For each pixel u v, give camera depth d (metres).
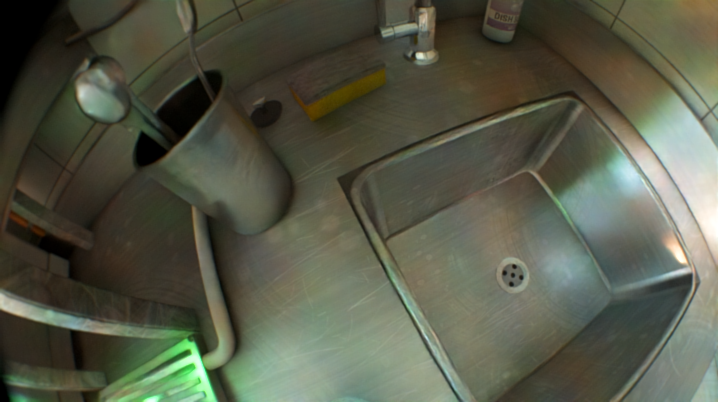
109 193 0.232
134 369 0.152
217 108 0.109
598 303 0.376
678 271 0.226
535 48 0.321
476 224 0.422
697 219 0.219
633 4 0.157
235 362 0.180
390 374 0.182
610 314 0.339
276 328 0.191
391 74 0.284
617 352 0.231
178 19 0.146
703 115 0.162
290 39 0.261
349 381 0.179
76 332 0.163
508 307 0.379
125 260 0.208
